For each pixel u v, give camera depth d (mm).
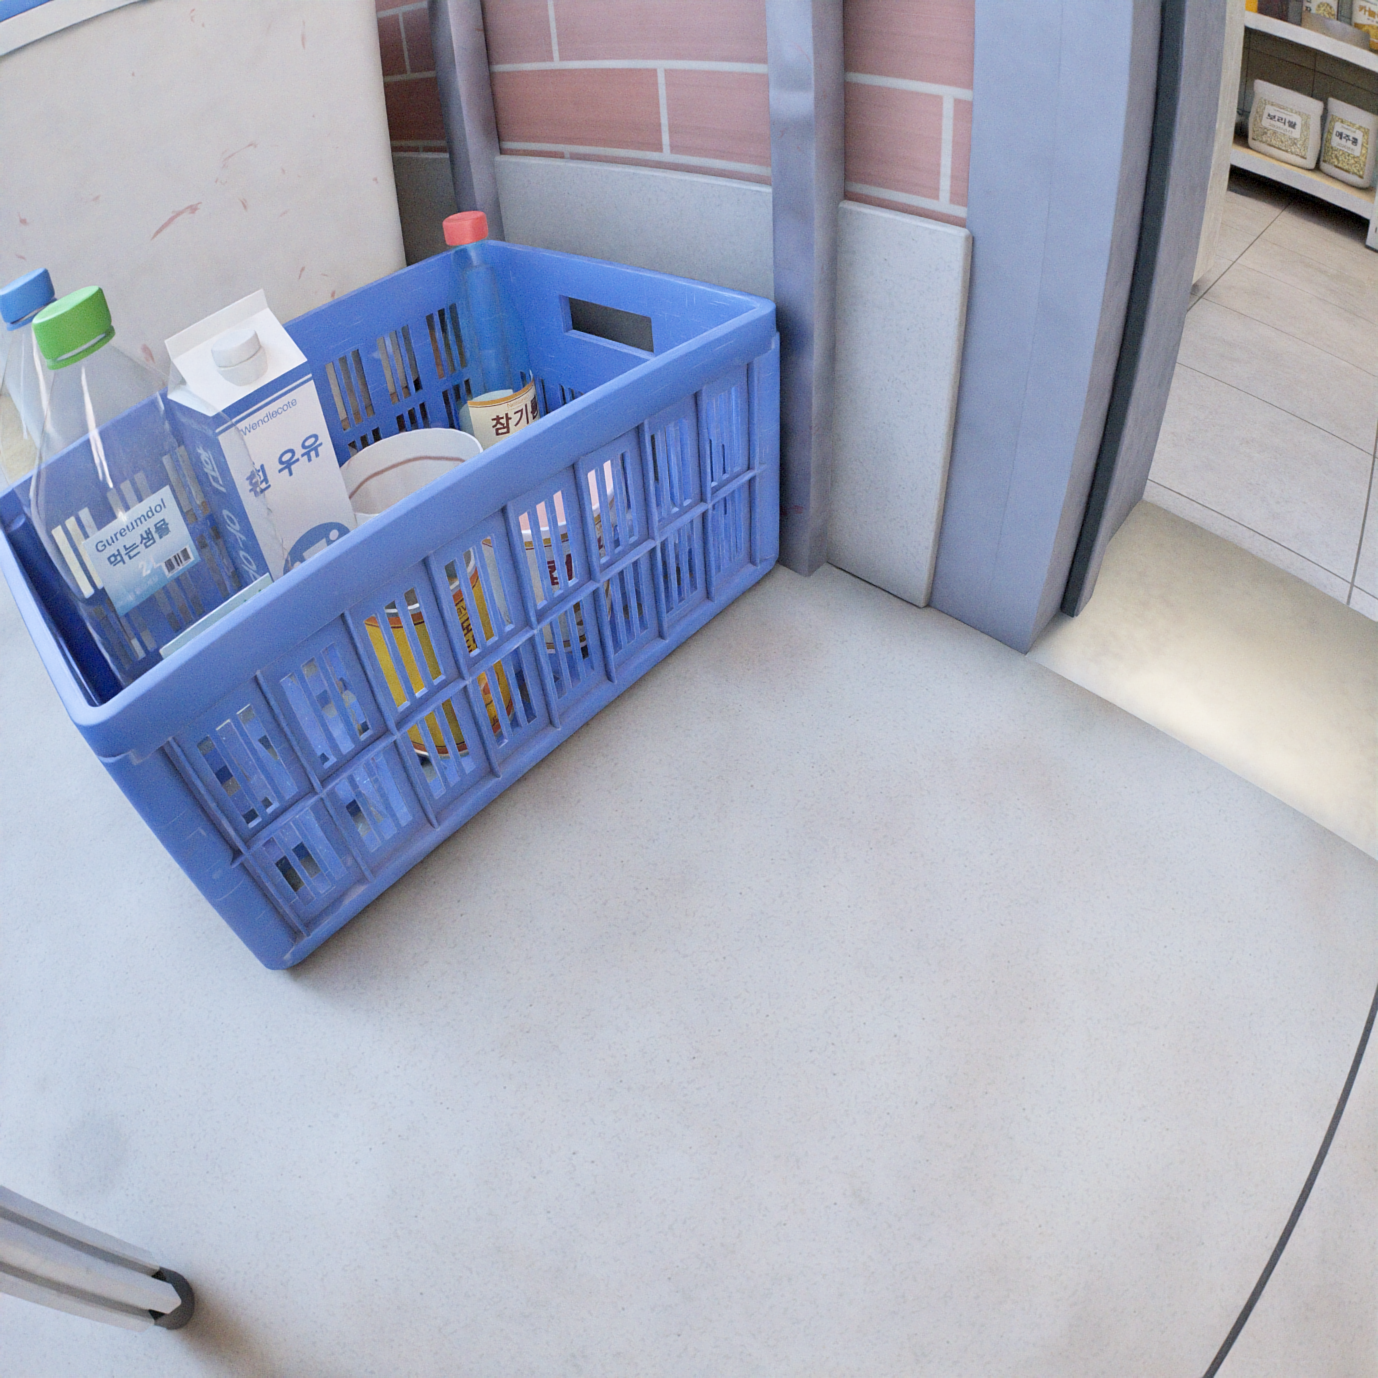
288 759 363
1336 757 461
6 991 402
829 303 478
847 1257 312
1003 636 554
